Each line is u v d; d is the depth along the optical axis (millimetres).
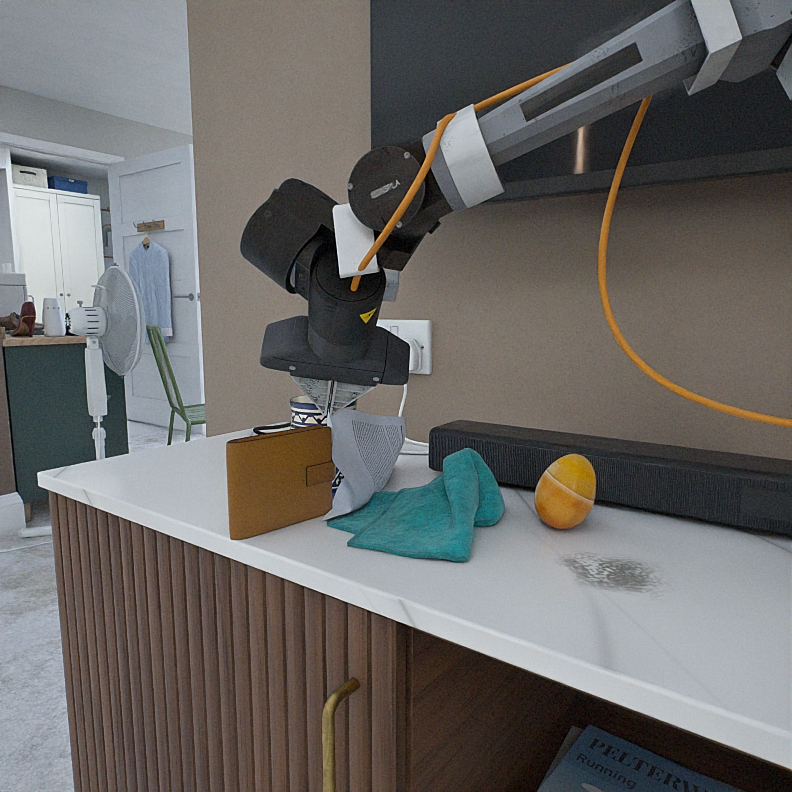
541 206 826
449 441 750
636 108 632
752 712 323
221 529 586
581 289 807
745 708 326
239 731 598
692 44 345
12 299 3290
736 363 710
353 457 656
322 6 1005
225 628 592
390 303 995
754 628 407
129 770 745
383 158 403
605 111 386
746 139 578
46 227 6088
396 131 809
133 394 4910
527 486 704
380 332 525
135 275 4568
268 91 1100
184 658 643
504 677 637
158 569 658
